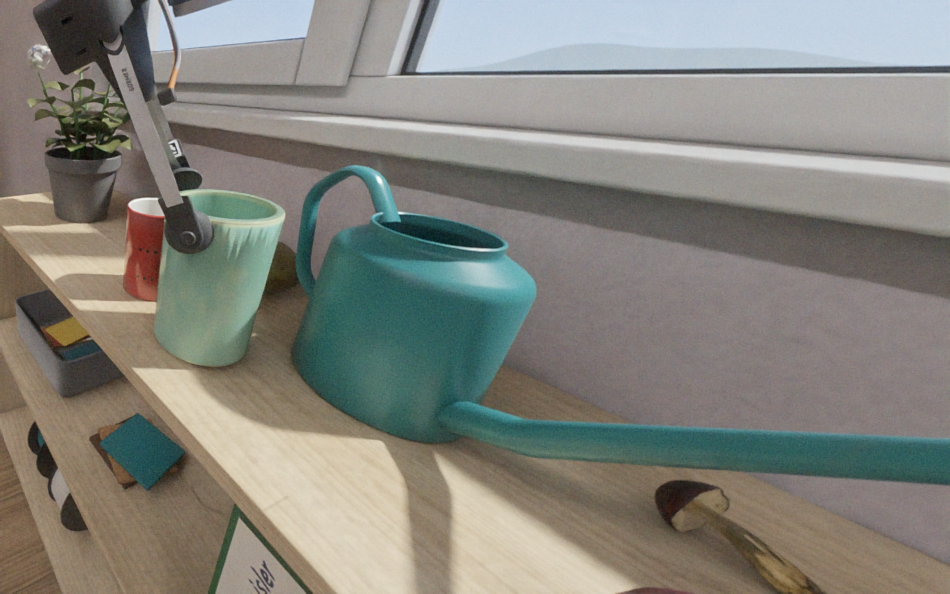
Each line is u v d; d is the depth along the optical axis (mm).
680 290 286
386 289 279
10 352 886
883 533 237
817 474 150
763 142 272
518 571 218
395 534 235
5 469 1049
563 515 245
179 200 292
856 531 236
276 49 559
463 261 260
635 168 270
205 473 614
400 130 389
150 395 348
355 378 306
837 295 238
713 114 286
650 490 259
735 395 273
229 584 329
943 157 226
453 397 274
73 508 783
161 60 778
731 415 275
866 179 207
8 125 1669
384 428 299
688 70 307
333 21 486
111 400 753
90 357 733
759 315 261
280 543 239
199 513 558
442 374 270
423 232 332
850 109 246
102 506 567
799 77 258
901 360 225
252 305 343
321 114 525
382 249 289
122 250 623
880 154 241
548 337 348
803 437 152
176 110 670
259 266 324
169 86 287
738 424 273
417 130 377
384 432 303
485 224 374
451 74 432
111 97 990
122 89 269
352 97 499
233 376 360
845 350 238
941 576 214
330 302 322
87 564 778
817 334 245
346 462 279
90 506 568
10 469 1049
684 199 279
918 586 210
